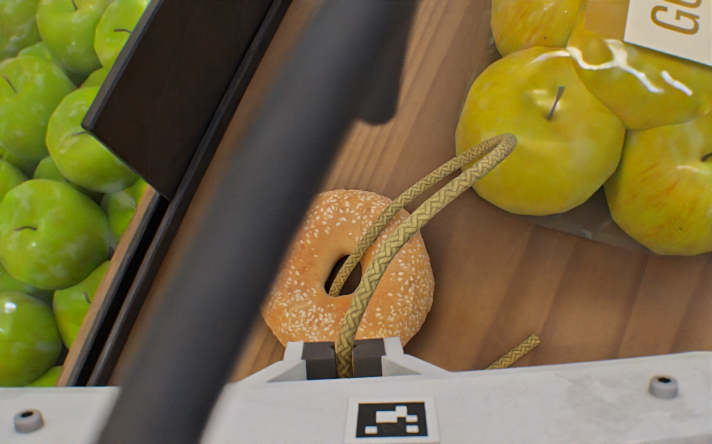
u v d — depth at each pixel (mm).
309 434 117
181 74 270
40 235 367
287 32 342
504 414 121
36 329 378
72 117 391
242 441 115
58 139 389
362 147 322
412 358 172
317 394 133
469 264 305
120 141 243
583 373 137
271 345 299
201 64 284
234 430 119
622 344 291
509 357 287
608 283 299
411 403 127
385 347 181
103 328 296
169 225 304
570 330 294
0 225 374
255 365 297
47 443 114
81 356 288
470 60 332
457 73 331
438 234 309
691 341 290
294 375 169
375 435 116
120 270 297
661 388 122
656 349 290
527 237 307
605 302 297
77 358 288
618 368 138
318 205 290
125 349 302
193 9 258
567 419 118
